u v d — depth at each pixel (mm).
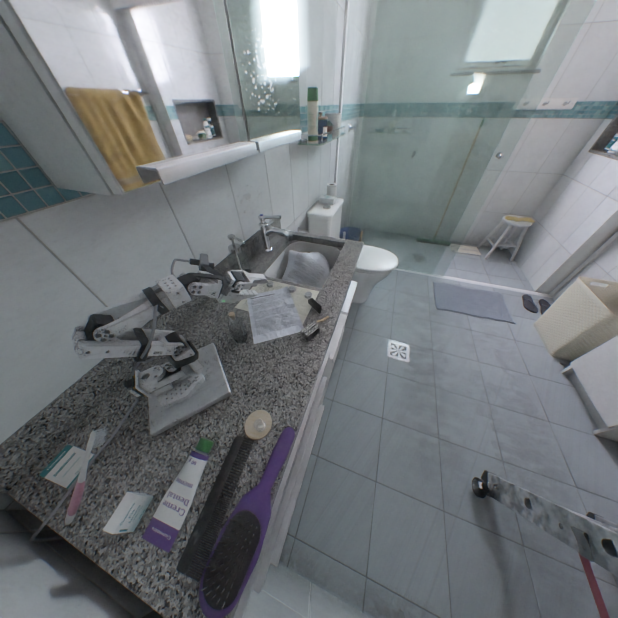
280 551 606
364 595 776
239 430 421
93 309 425
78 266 388
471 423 1183
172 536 316
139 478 368
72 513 319
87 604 276
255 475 370
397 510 934
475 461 1059
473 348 1541
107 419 437
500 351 1520
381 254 1657
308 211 1401
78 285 395
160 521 326
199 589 275
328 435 1147
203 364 509
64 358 400
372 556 841
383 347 1554
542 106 1764
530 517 730
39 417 377
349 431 1160
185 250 596
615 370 1098
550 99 1727
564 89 1682
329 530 893
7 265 313
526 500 765
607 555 522
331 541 870
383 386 1342
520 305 1859
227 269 759
